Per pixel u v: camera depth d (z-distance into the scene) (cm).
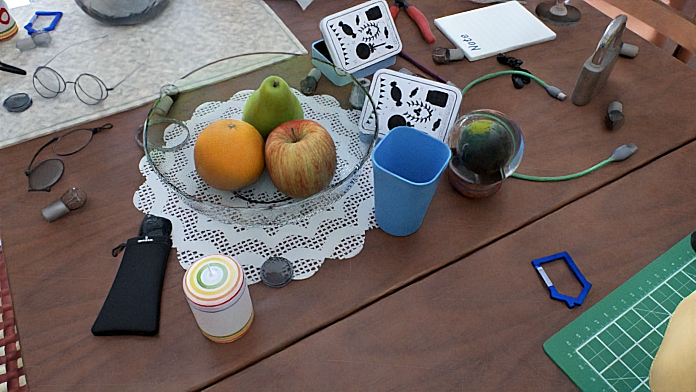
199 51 74.5
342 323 48.5
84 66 71.9
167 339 47.2
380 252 53.5
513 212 57.1
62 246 53.5
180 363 45.8
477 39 76.6
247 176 53.9
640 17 106.1
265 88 53.8
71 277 51.2
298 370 45.6
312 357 46.3
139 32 77.3
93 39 76.0
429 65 73.8
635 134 65.3
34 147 62.4
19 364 77.3
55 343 46.8
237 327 45.8
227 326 44.8
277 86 54.2
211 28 78.3
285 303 49.7
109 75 70.7
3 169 60.1
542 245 54.4
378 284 51.2
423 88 58.8
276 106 54.8
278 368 45.7
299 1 82.0
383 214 52.4
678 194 59.1
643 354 46.6
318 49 73.6
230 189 55.0
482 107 68.2
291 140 54.6
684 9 131.3
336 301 49.9
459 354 46.7
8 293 84.7
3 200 57.2
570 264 52.4
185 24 78.9
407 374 45.5
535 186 59.6
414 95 59.1
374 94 60.3
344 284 51.1
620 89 71.0
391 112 59.9
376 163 47.5
